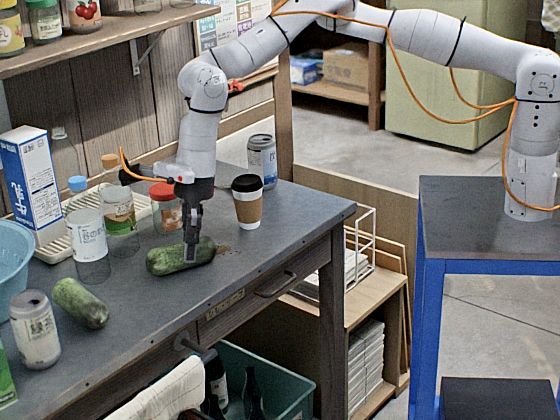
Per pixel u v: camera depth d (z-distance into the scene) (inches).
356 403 85.45
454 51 54.74
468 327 102.59
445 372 94.45
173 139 77.66
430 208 61.55
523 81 54.06
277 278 61.93
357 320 76.30
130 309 52.95
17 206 59.63
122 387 50.97
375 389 88.40
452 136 154.37
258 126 87.74
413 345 74.36
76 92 66.72
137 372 51.77
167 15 64.71
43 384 45.95
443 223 59.18
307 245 62.09
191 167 53.95
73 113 67.03
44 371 47.09
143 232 63.05
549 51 55.06
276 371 78.66
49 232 60.53
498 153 154.98
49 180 59.27
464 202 62.22
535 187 57.39
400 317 85.13
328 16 54.35
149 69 72.68
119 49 69.18
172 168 53.12
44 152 58.20
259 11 82.20
